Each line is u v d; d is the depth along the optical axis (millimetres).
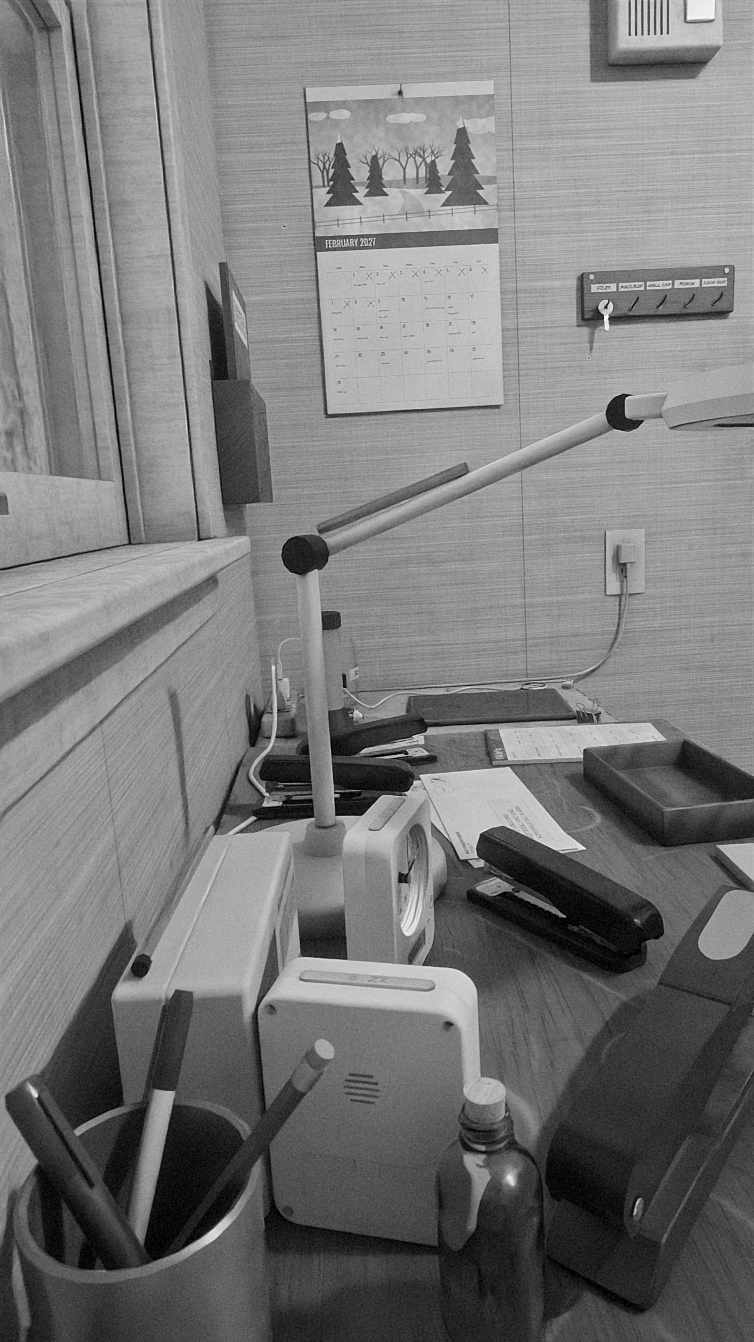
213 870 487
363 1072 361
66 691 428
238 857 503
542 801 891
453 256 1431
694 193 1438
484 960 594
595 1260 348
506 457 614
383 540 1516
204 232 1175
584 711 1223
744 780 834
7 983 363
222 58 1365
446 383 1466
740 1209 379
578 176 1424
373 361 1454
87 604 346
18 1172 362
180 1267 258
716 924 467
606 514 1528
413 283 1435
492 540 1526
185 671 817
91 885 486
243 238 1415
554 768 994
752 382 452
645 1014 411
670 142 1421
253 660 1437
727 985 422
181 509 935
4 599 361
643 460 1514
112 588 394
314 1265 364
